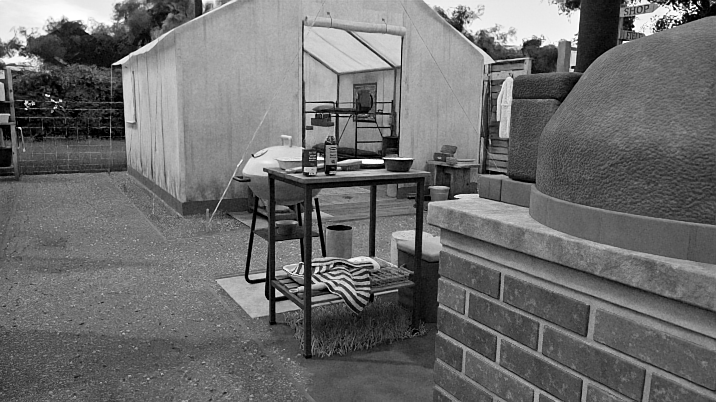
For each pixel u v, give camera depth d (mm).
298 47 5340
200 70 4894
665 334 867
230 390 1958
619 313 939
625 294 920
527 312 1123
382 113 8138
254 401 1887
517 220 1135
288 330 2499
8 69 7352
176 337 2400
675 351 854
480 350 1253
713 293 778
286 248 3973
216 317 2638
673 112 869
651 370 895
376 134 8831
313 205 5718
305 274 2162
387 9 5789
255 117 5226
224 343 2348
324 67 9659
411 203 5955
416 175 2337
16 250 3784
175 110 4984
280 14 5196
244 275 3311
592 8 1275
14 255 3658
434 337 2451
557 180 1056
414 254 2645
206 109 4971
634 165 893
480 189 1425
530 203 1201
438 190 5720
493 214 1198
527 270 1108
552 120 1141
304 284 2178
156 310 2715
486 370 1239
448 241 1323
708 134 825
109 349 2270
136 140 7249
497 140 8763
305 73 9492
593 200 963
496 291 1191
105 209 5347
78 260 3567
